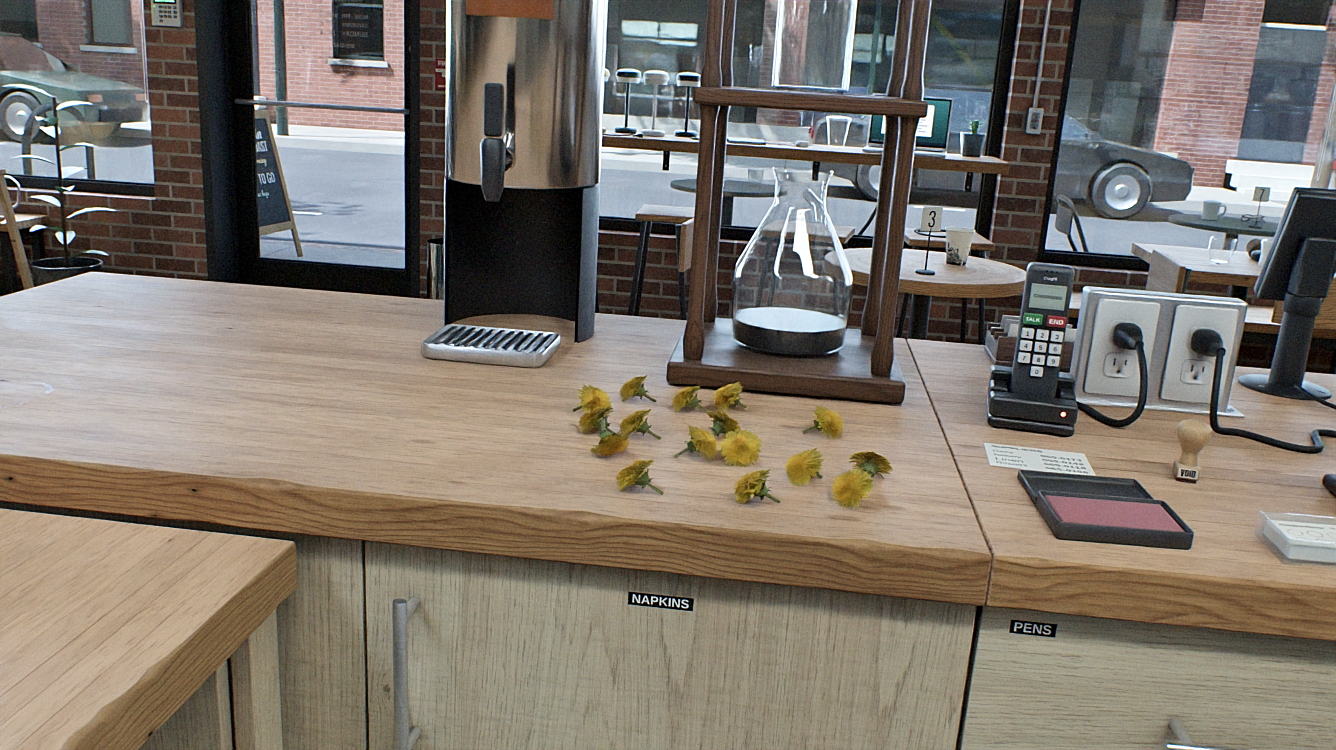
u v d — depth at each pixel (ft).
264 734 3.080
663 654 3.060
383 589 3.111
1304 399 4.486
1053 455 3.605
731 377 4.086
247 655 2.954
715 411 3.866
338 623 3.158
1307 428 4.089
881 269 4.650
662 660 3.065
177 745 2.986
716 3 3.807
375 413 3.625
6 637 2.450
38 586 2.687
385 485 3.025
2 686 2.264
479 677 3.149
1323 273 4.450
